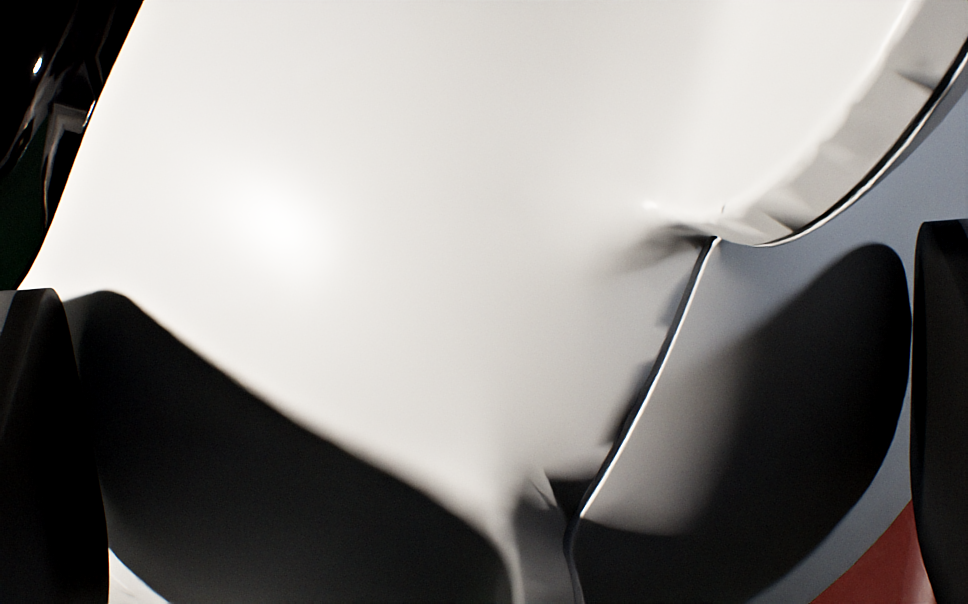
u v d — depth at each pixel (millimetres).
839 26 102
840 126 98
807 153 100
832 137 99
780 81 106
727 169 107
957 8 95
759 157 104
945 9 95
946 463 120
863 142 99
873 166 100
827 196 102
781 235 106
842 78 98
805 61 104
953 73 97
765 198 103
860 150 99
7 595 107
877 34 96
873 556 321
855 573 324
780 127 103
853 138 99
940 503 123
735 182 105
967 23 96
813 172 100
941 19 95
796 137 100
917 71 96
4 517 108
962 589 118
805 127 100
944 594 124
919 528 130
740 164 106
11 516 109
